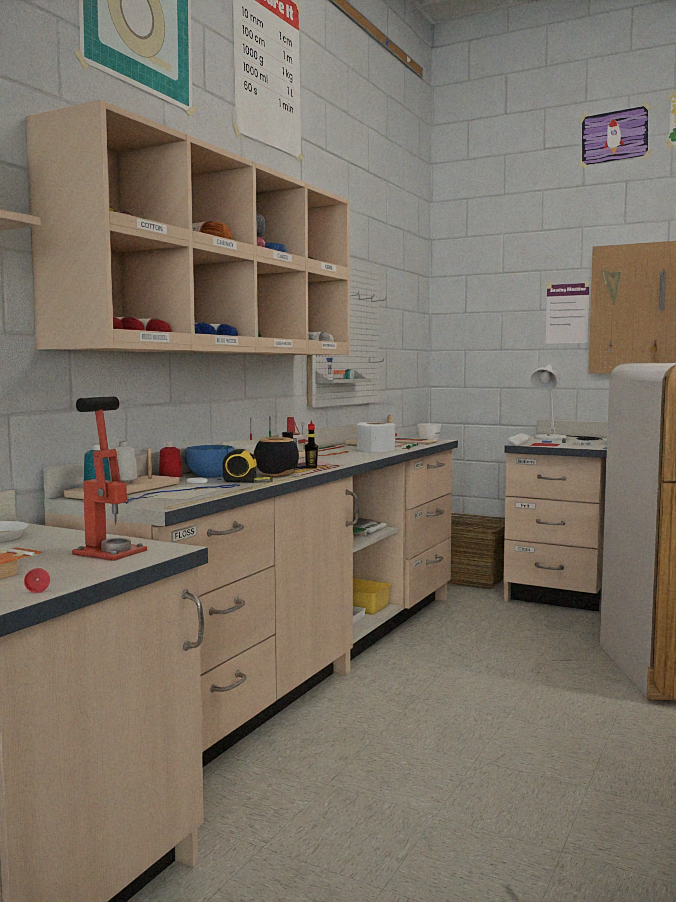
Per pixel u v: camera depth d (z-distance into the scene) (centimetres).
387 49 366.2
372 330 360.1
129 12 219.4
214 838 181.6
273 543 226.8
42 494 201.1
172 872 169.5
